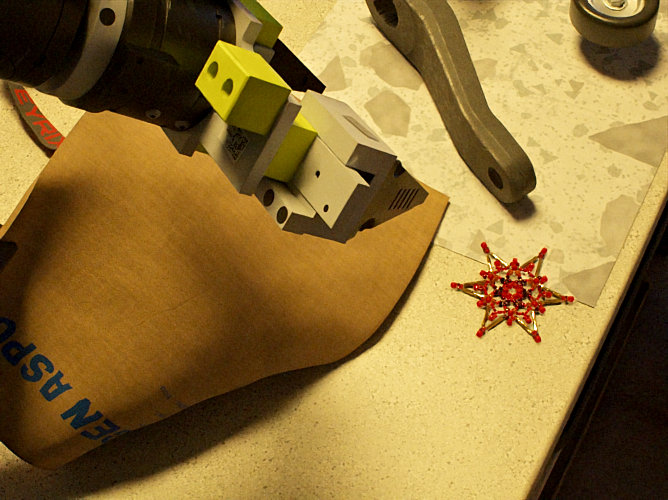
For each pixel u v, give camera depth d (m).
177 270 0.660
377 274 0.727
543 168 0.791
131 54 0.445
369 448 0.692
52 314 0.658
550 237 0.762
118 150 0.649
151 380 0.663
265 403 0.712
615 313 0.745
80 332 0.658
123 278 0.655
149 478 0.690
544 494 1.466
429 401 0.706
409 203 0.518
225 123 0.478
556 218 0.769
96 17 0.444
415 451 0.690
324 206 0.454
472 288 0.746
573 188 0.781
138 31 0.452
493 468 0.681
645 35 0.811
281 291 0.686
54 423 0.659
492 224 0.770
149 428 0.707
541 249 0.757
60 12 0.435
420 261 0.748
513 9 0.869
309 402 0.710
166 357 0.663
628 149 0.796
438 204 0.773
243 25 0.482
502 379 0.711
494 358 0.719
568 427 1.131
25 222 0.635
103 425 0.665
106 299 0.656
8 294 0.654
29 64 0.441
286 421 0.705
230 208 0.674
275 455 0.693
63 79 0.455
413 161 0.800
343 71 0.846
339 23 0.871
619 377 1.549
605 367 1.555
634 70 0.832
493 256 0.754
